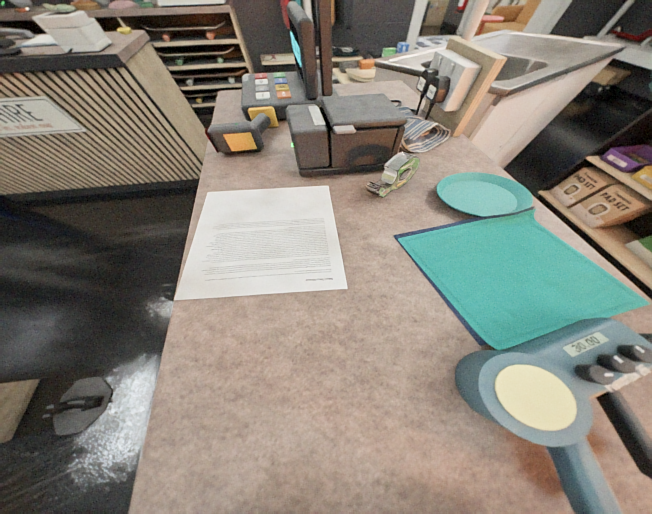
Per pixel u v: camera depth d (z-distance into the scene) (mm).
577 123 2296
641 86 2455
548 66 854
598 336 207
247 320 263
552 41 1065
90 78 1023
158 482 184
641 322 256
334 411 211
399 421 206
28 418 902
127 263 1341
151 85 1169
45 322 1134
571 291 278
